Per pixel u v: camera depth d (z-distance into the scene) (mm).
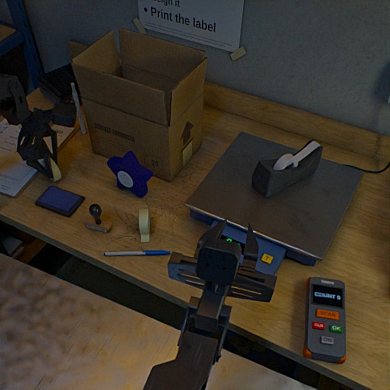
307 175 935
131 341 855
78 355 839
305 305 819
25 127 890
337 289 802
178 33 1084
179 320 1533
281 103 1091
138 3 1077
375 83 941
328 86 998
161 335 862
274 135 1111
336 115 1041
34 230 935
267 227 859
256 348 1470
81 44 1263
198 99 954
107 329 871
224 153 988
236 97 1120
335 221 866
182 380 471
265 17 952
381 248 896
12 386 804
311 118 1058
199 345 507
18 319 886
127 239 916
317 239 840
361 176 941
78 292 922
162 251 882
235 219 871
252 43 1011
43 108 1186
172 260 570
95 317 887
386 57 891
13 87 817
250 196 908
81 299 912
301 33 939
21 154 877
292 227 858
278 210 885
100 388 800
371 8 839
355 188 920
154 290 859
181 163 1022
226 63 1084
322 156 1063
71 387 802
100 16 1167
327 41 925
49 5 1225
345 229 927
